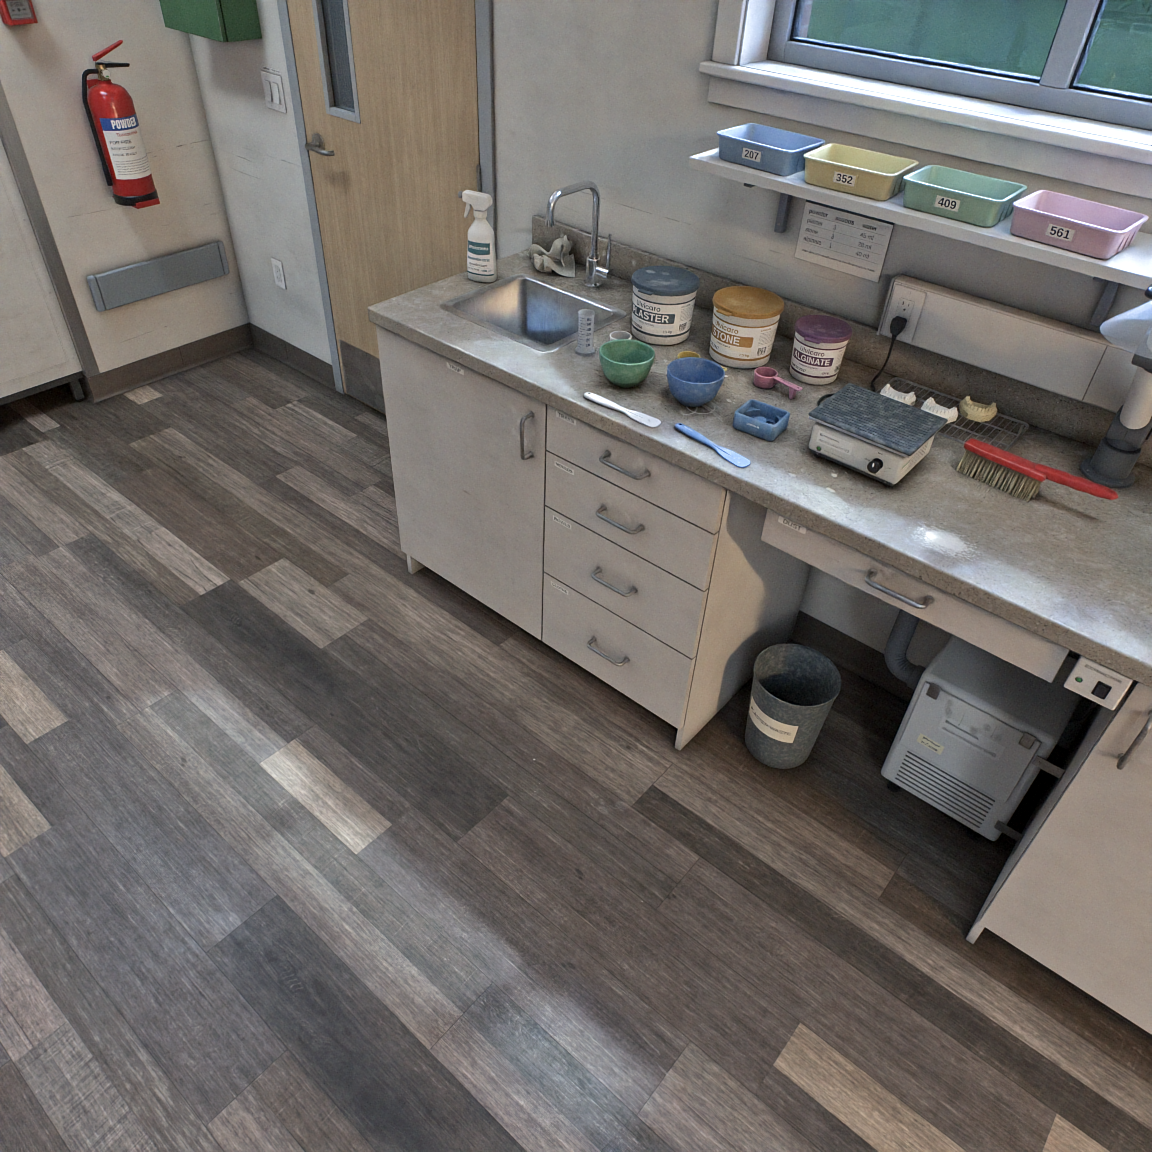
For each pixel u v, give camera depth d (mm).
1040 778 2301
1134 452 1690
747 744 2328
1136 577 1505
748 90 1962
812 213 2010
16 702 2359
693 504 1836
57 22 2918
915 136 1783
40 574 2757
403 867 2030
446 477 2396
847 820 2177
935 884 2051
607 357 1972
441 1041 1742
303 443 3401
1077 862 1628
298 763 2243
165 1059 1696
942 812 2207
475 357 2043
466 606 2723
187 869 2004
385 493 3168
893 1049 1764
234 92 3226
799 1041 1769
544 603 2374
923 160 1806
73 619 2610
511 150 2503
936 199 1622
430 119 2636
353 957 1864
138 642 2548
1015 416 1910
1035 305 1797
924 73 1831
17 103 2933
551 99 2332
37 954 1842
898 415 1707
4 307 3193
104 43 3048
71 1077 1665
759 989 1846
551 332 2443
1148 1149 1645
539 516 2205
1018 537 1581
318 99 2924
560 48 2240
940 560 1520
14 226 3103
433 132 2653
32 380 3380
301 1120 1626
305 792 2176
